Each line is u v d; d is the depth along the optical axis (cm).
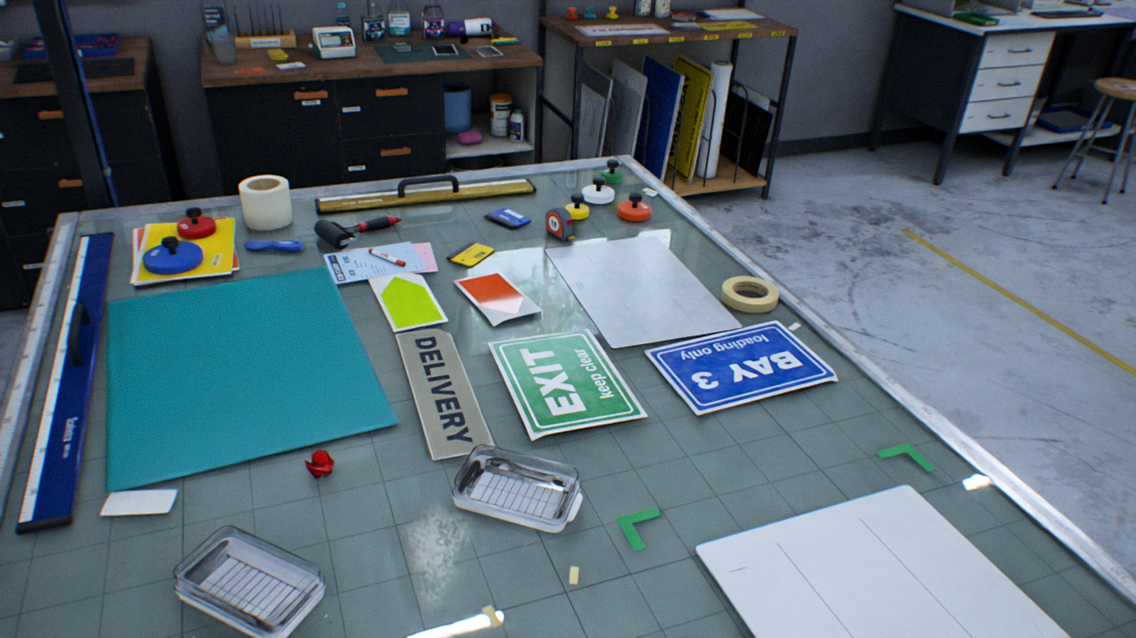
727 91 433.4
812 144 524.4
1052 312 365.7
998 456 281.2
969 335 346.9
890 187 483.1
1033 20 463.2
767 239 418.3
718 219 436.8
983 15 455.2
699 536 126.3
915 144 548.7
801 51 487.6
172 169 365.4
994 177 502.6
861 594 116.0
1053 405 307.1
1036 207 465.5
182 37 370.0
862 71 510.3
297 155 349.5
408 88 351.7
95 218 209.7
